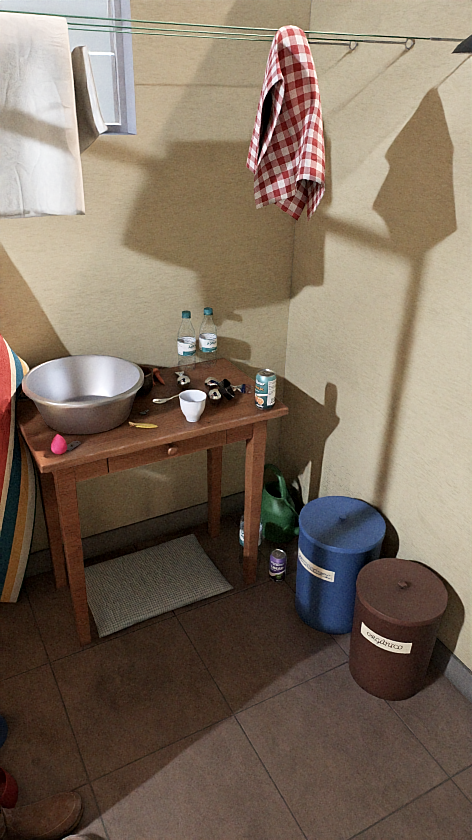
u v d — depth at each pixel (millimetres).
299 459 2680
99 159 1920
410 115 1756
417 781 1797
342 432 2358
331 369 2335
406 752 1871
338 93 1995
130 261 2106
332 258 2193
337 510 2221
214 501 2594
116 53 1889
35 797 1729
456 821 1707
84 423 1838
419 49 1685
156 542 2654
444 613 2065
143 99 1906
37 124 1333
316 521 2163
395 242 1906
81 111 1415
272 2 1964
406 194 1828
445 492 1941
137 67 1861
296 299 2445
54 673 2075
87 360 2072
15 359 1936
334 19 1945
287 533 2613
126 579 2365
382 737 1909
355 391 2234
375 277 2017
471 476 1832
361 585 1957
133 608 2254
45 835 1611
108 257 2065
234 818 1694
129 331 2215
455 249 1712
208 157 2078
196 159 2062
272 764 1825
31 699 1989
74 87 1377
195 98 1977
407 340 1948
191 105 1981
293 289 2449
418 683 2013
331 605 2178
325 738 1900
